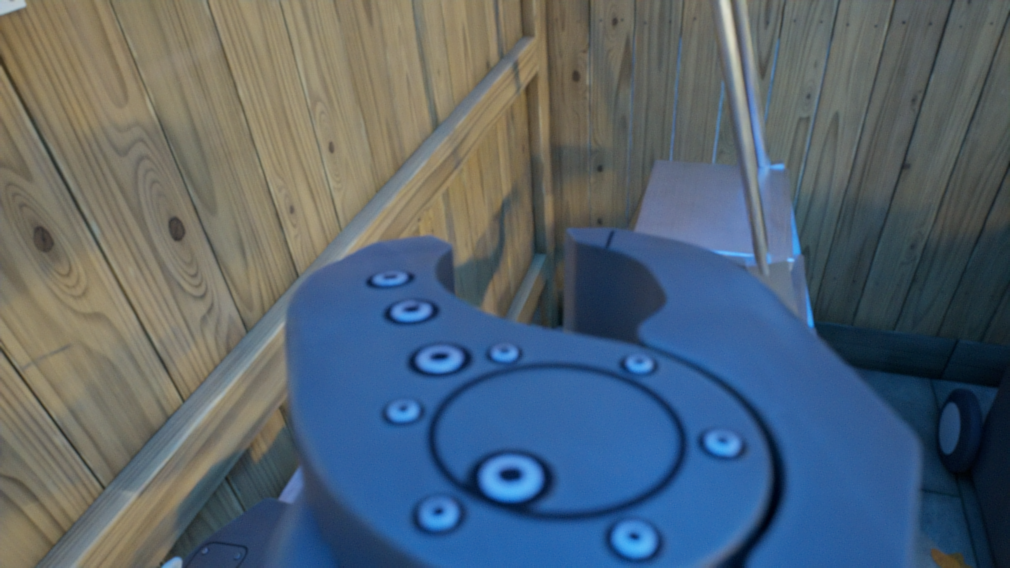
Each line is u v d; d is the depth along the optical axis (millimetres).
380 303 97
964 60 1308
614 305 126
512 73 1339
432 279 106
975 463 1484
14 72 431
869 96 1409
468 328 88
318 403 72
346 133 832
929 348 1734
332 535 64
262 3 653
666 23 1448
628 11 1458
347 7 799
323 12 752
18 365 461
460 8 1125
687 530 54
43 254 469
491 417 69
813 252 1672
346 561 62
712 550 52
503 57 1365
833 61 1388
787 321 88
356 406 72
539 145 1630
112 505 529
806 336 84
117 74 507
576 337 85
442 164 1057
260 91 668
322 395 74
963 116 1371
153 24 533
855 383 73
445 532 54
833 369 76
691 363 79
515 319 1615
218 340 656
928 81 1359
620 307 124
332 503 60
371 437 66
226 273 656
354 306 96
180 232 590
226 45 614
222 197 637
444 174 1070
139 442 576
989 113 1352
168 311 588
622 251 120
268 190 707
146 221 552
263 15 657
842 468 60
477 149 1293
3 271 442
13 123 436
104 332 527
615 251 122
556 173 1767
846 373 75
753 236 960
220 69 612
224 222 644
